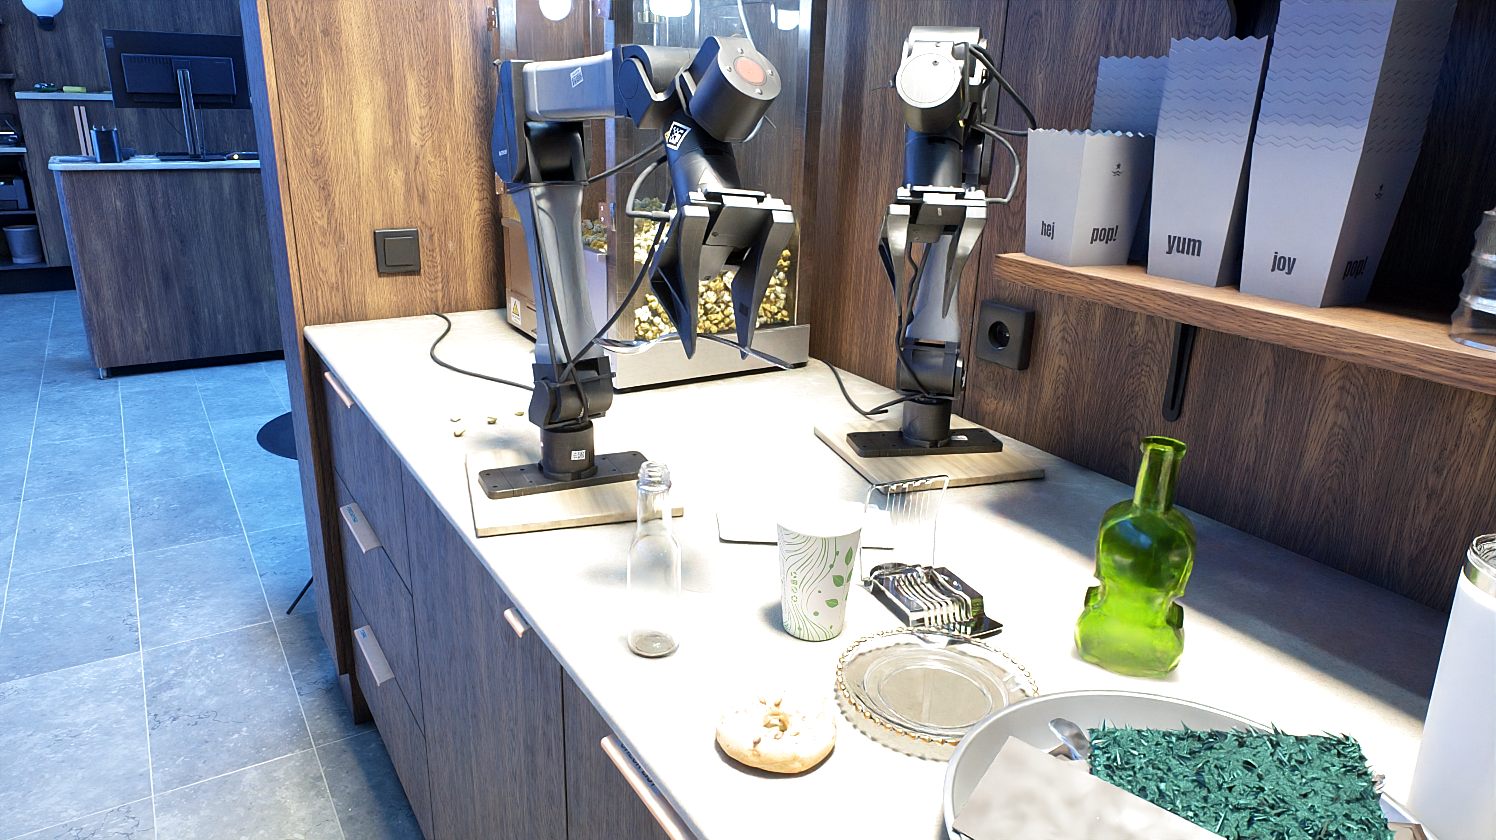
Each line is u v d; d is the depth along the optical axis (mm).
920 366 1210
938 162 921
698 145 801
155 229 4438
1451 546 921
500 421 1374
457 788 1385
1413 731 754
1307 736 580
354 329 1846
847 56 1551
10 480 3389
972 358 1417
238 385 4496
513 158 1015
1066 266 921
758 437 1344
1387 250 929
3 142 6062
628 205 783
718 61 751
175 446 3744
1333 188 739
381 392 1483
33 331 5295
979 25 1312
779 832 631
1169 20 1081
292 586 2750
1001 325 1357
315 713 2207
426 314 1978
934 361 1206
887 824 641
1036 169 940
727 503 1097
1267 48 767
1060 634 875
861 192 1572
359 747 2100
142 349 4552
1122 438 1217
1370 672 831
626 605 899
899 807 656
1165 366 1151
